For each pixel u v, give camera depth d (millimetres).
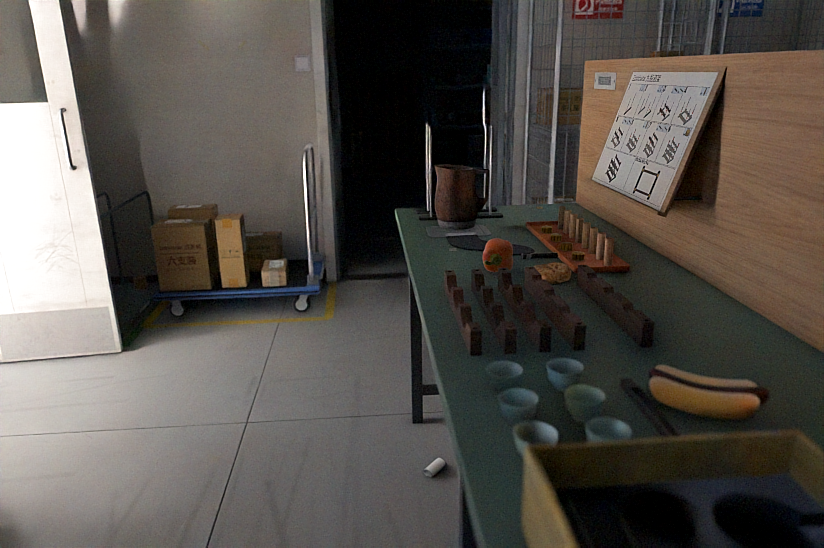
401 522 1828
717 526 575
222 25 3443
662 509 628
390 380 2667
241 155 3666
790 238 1091
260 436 2274
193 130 3602
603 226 1862
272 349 2987
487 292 1217
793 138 1073
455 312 1190
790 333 1101
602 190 1942
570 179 3858
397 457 2135
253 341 3080
